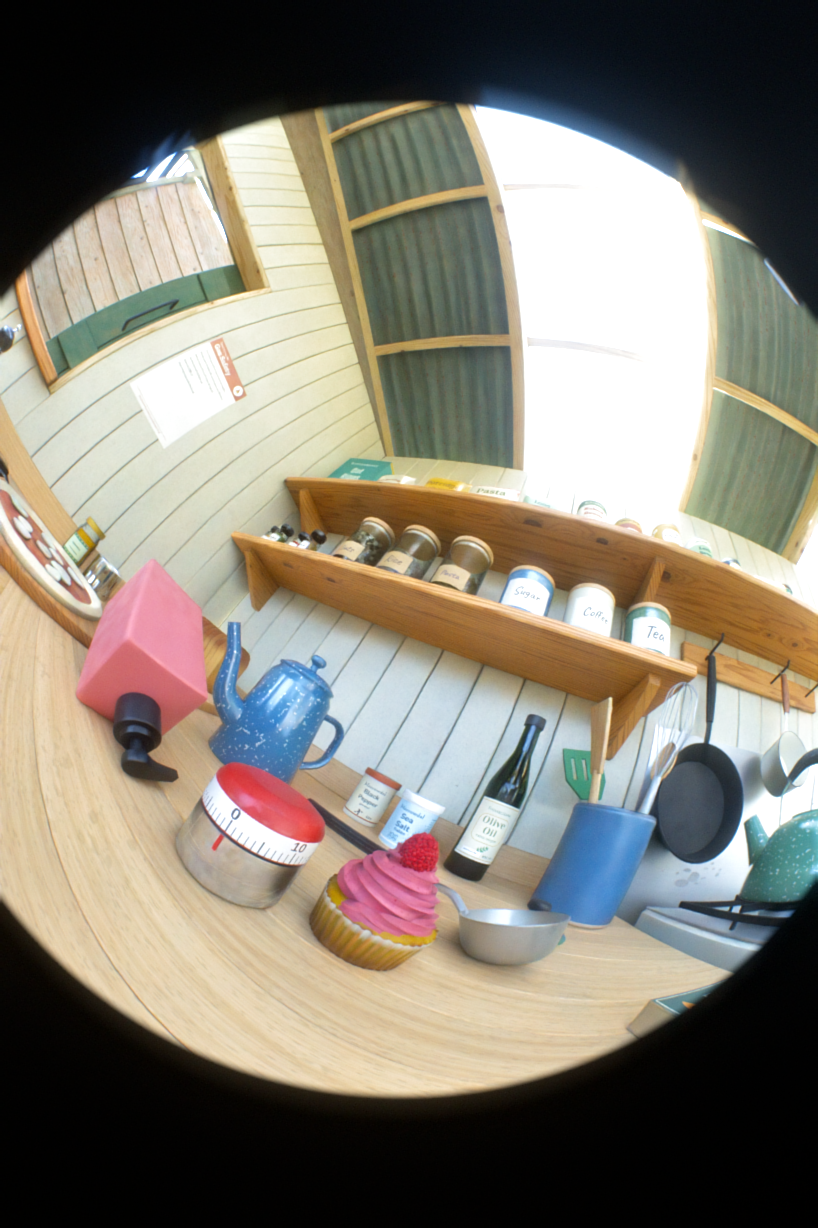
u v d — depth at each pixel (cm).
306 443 95.6
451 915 15.9
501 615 46.9
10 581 10.6
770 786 19.7
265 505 90.7
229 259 73.6
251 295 51.6
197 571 75.9
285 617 83.6
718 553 63.4
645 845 20.1
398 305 89.1
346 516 92.0
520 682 58.8
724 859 19.2
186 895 6.0
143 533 58.2
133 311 32.4
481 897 22.6
